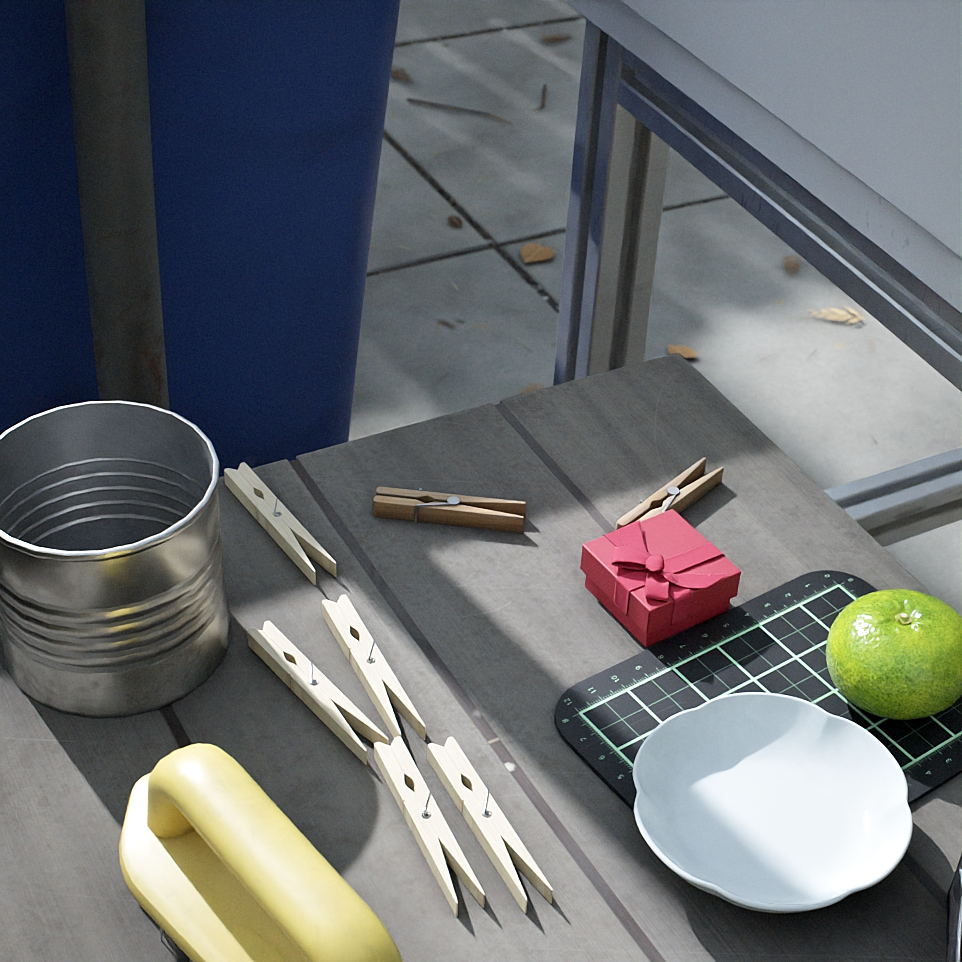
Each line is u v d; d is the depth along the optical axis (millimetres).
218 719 683
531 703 717
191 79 957
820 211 902
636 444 872
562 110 2516
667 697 728
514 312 2058
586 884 645
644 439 876
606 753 697
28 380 1018
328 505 800
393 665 723
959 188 779
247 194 1032
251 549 767
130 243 871
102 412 696
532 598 769
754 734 701
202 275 1050
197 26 938
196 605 673
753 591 794
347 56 1012
